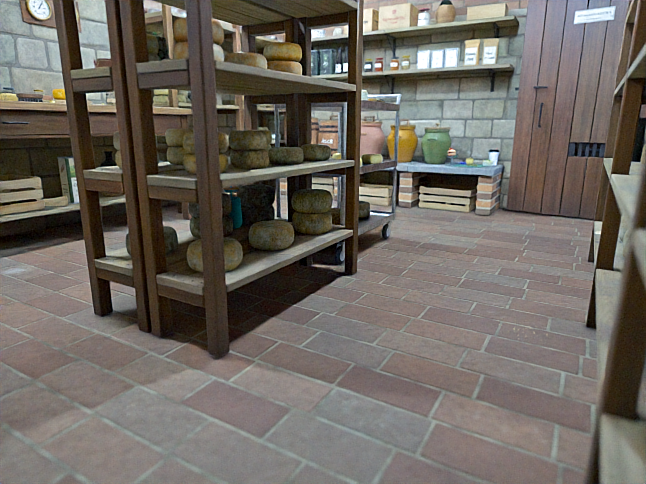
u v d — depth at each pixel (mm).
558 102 3541
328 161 2015
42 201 2666
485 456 1013
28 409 1174
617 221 1536
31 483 932
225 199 1962
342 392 1254
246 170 1595
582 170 3533
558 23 3438
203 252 1359
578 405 1199
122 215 3695
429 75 4180
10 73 2879
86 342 1537
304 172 1722
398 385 1289
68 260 2464
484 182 3684
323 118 4854
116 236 2997
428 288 2061
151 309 1557
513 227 3311
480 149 4085
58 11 1474
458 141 4171
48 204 2791
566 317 1752
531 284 2119
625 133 1473
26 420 1130
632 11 1935
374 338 1574
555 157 3630
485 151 4066
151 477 949
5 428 1102
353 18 1947
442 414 1159
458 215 3751
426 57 3976
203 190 1303
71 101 1541
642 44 1403
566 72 3469
